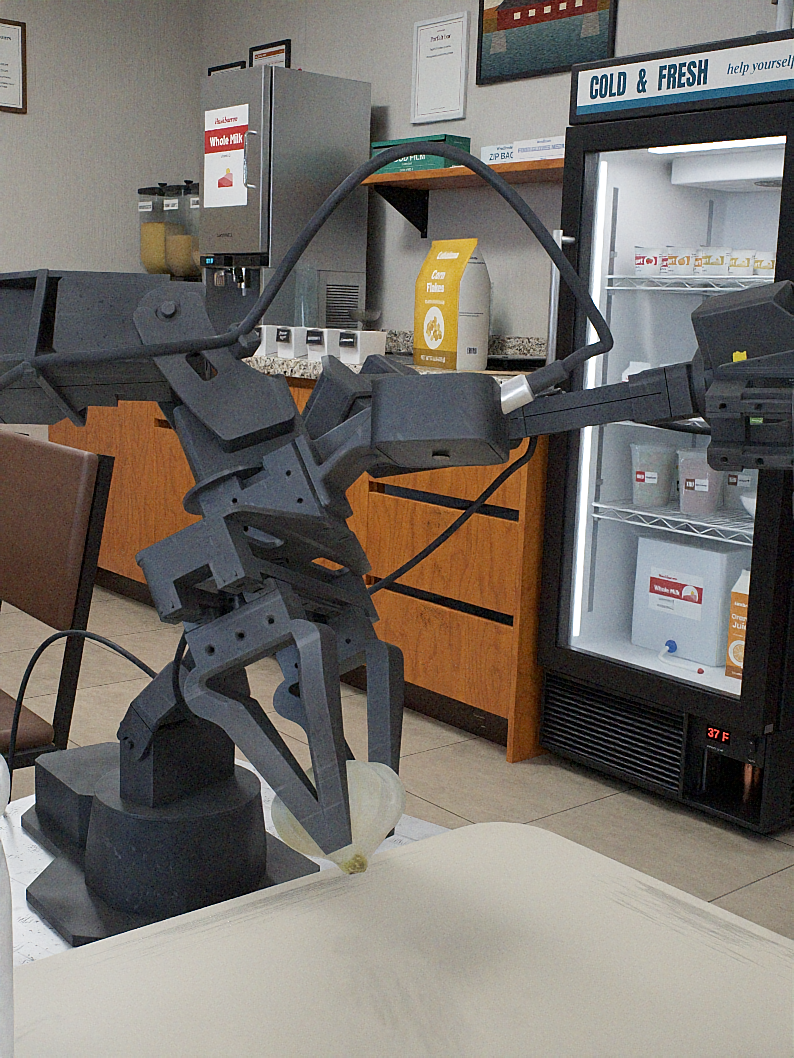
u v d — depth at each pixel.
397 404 0.472
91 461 1.816
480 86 3.888
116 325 0.507
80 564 1.832
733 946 0.642
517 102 3.776
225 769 0.980
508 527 3.007
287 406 0.495
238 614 0.445
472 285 3.239
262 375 0.499
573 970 0.613
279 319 4.025
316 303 4.107
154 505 4.285
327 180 4.064
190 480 4.094
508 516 3.692
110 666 3.747
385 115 4.234
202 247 4.190
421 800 2.809
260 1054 0.535
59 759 1.087
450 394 0.467
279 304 4.017
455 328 3.243
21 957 0.866
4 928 0.460
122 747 0.924
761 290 0.662
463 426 0.464
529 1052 0.544
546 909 0.675
